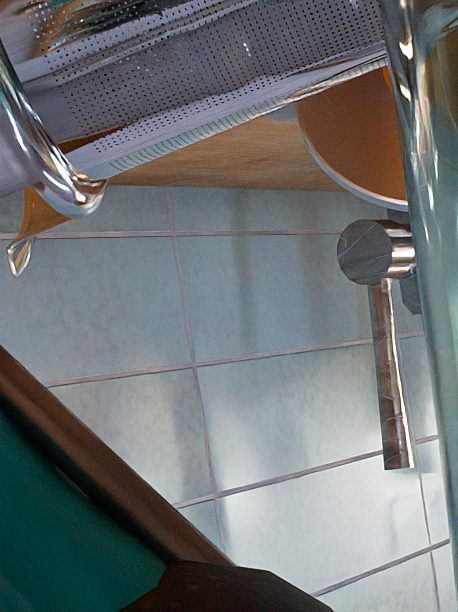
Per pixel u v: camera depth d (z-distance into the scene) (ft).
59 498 0.175
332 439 2.520
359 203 2.723
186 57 0.655
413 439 2.747
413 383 2.780
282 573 2.339
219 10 0.641
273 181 2.391
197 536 0.177
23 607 0.166
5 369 0.187
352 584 2.500
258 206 2.450
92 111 0.669
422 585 2.692
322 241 2.596
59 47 0.646
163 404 2.165
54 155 0.678
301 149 2.091
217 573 0.171
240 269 2.379
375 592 2.556
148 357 2.154
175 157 1.986
